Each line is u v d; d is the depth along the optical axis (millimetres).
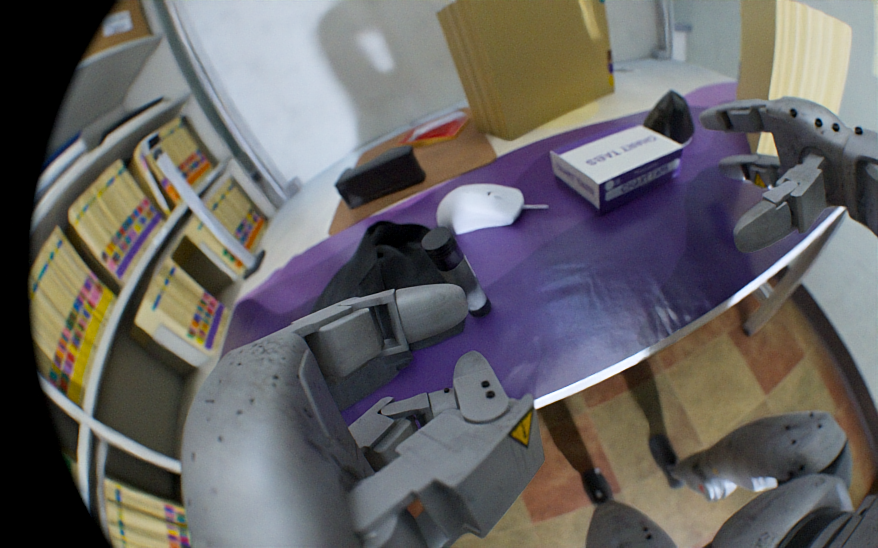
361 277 238
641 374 851
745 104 145
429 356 218
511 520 656
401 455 55
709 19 564
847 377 478
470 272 192
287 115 504
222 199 524
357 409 201
